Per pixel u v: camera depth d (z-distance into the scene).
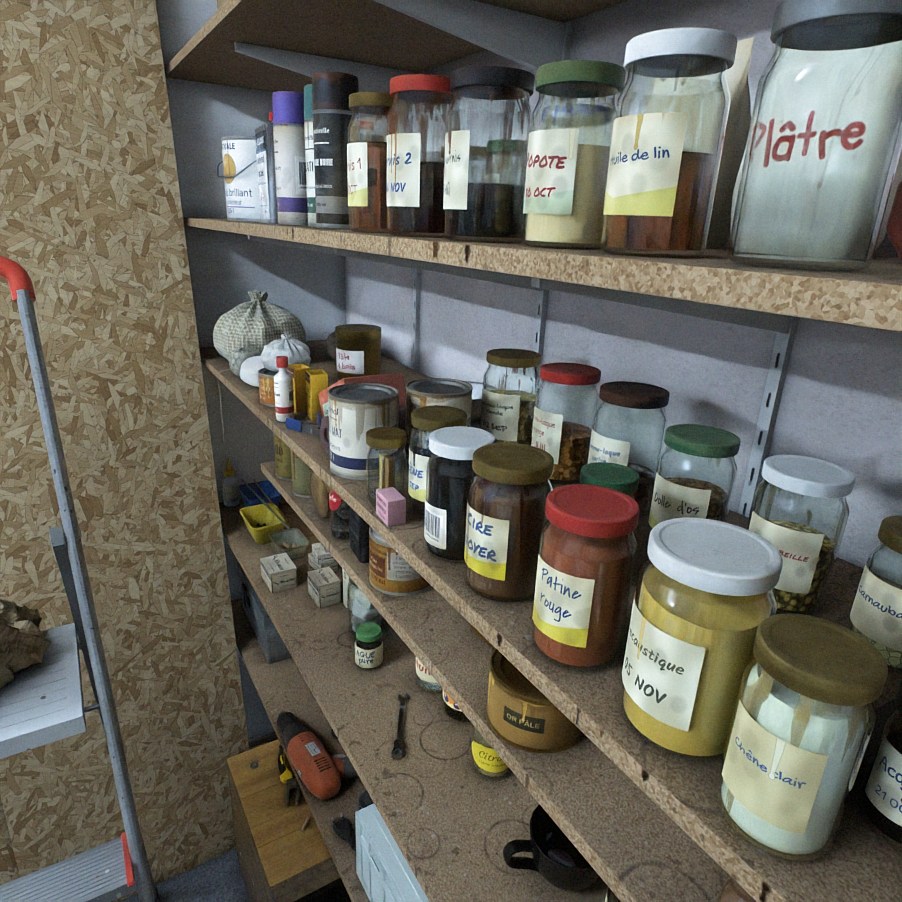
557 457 0.899
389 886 1.053
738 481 0.853
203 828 1.821
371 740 1.060
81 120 1.365
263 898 1.514
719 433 0.707
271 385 1.212
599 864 0.534
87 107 1.366
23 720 0.915
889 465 0.690
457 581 0.659
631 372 0.986
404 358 1.638
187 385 1.576
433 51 1.174
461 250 0.537
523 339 1.204
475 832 0.907
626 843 0.546
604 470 0.642
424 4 0.860
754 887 0.374
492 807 0.947
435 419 0.748
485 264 0.511
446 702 1.105
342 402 0.869
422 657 0.781
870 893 0.363
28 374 1.401
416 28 1.037
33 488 1.446
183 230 1.507
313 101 0.857
